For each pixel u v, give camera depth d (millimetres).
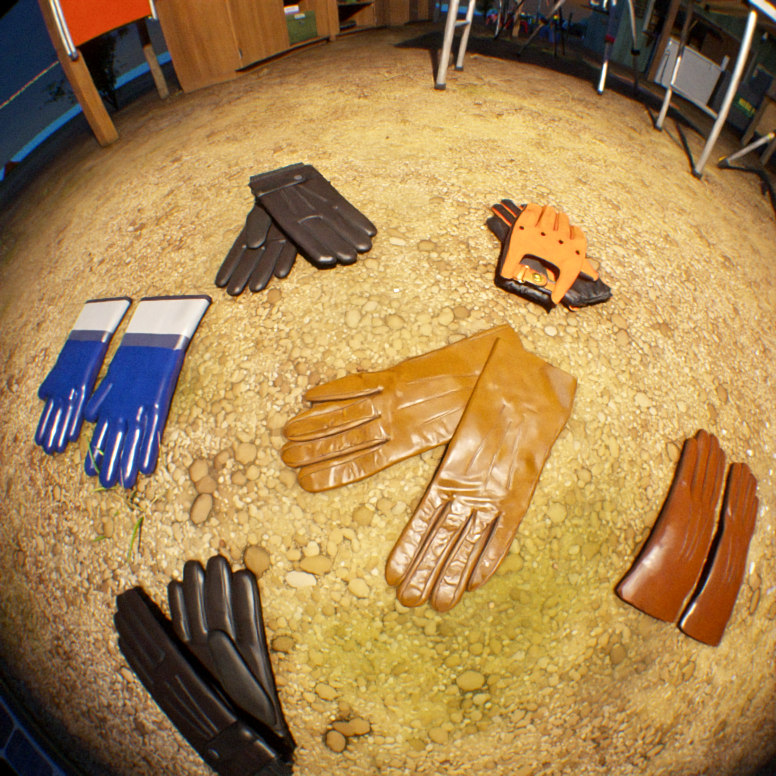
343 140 557
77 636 182
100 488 259
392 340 346
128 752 113
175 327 338
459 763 164
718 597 198
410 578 250
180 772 121
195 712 150
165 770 115
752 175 927
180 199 497
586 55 2362
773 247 536
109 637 194
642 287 391
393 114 627
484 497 269
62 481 267
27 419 300
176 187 524
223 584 232
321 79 856
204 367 335
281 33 1058
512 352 323
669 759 114
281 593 243
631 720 163
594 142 622
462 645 225
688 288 400
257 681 187
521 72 999
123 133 943
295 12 1106
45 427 285
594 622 225
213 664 194
